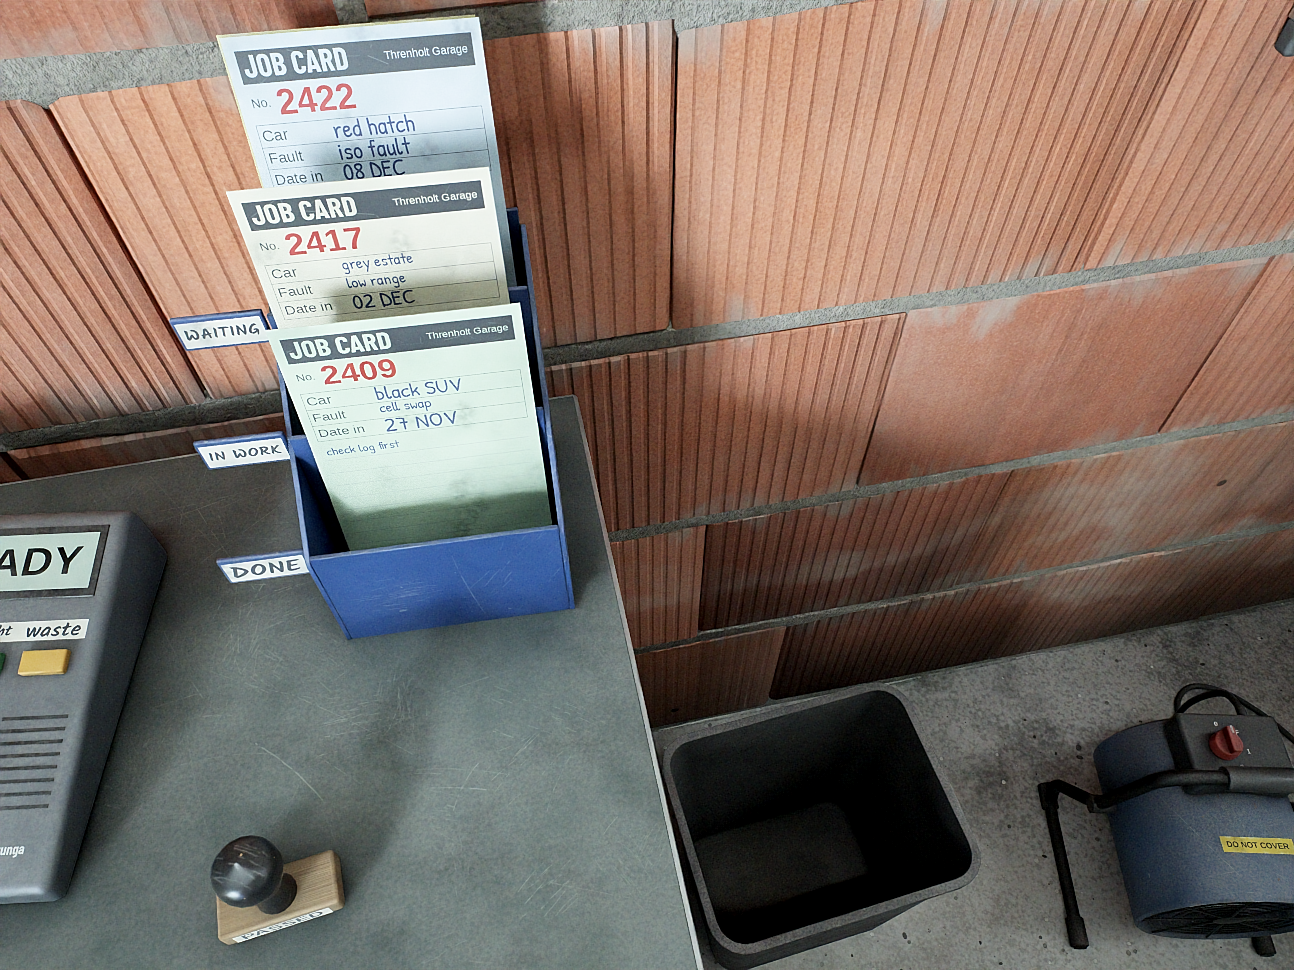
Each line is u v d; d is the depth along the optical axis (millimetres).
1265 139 667
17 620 517
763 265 667
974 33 555
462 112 462
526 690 544
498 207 493
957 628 1247
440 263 464
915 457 899
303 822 500
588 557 598
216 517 618
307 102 449
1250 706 1325
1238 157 675
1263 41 599
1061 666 1370
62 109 483
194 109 494
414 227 448
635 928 469
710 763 1053
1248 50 602
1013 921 1166
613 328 684
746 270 667
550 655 558
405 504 526
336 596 524
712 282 670
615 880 482
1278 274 794
